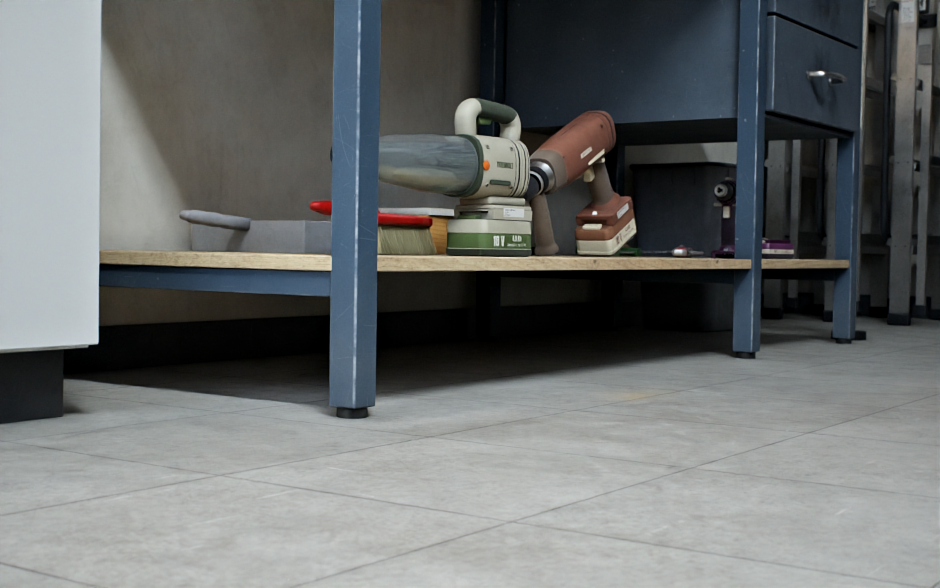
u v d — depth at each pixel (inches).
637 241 131.32
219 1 85.86
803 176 159.74
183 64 83.44
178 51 83.06
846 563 32.73
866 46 149.81
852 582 30.84
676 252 101.44
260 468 45.25
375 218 59.14
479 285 109.41
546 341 110.70
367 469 45.41
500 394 69.62
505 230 73.85
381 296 100.83
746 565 32.35
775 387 75.66
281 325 91.49
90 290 56.46
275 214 90.83
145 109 80.98
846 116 109.97
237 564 31.59
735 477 45.03
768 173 155.44
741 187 95.91
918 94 162.91
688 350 103.19
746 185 95.68
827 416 62.48
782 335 124.24
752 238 95.47
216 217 74.62
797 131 108.04
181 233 83.72
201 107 84.83
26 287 53.77
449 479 43.71
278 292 61.10
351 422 57.51
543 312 120.41
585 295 126.98
